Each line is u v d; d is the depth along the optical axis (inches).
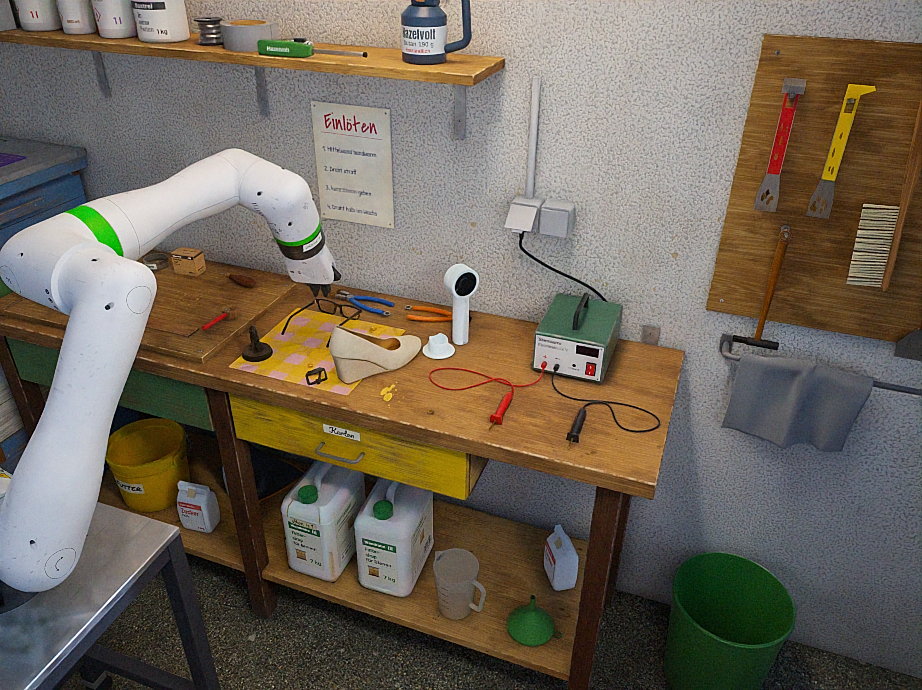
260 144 73.66
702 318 65.81
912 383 61.90
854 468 67.64
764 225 59.39
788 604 70.06
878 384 60.35
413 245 73.00
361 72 57.57
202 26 63.27
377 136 68.37
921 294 57.67
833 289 59.91
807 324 62.09
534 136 62.36
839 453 67.45
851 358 62.72
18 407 79.19
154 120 76.94
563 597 76.18
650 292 66.38
